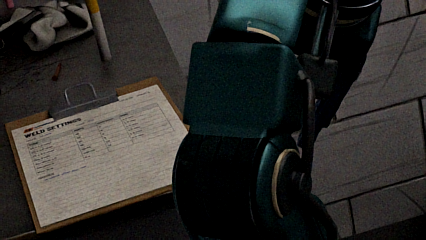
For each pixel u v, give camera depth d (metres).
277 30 0.598
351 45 0.738
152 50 1.711
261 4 0.605
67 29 1.849
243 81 0.588
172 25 2.309
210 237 0.595
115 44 1.762
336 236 0.609
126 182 1.352
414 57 2.450
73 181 1.381
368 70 2.441
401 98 2.485
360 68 0.765
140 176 1.358
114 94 1.577
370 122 2.493
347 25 0.719
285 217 0.581
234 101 0.589
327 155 2.505
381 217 2.599
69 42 1.810
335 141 2.494
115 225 1.343
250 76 0.587
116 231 1.346
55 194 1.361
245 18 0.599
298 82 0.590
